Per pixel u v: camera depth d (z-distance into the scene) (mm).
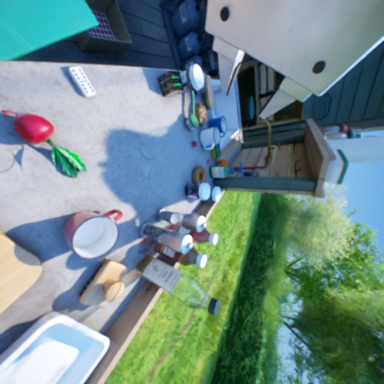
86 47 902
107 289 288
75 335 296
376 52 1138
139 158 407
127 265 401
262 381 4833
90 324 324
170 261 500
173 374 2779
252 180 707
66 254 278
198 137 667
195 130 640
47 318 242
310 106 1583
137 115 389
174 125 520
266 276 7676
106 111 320
